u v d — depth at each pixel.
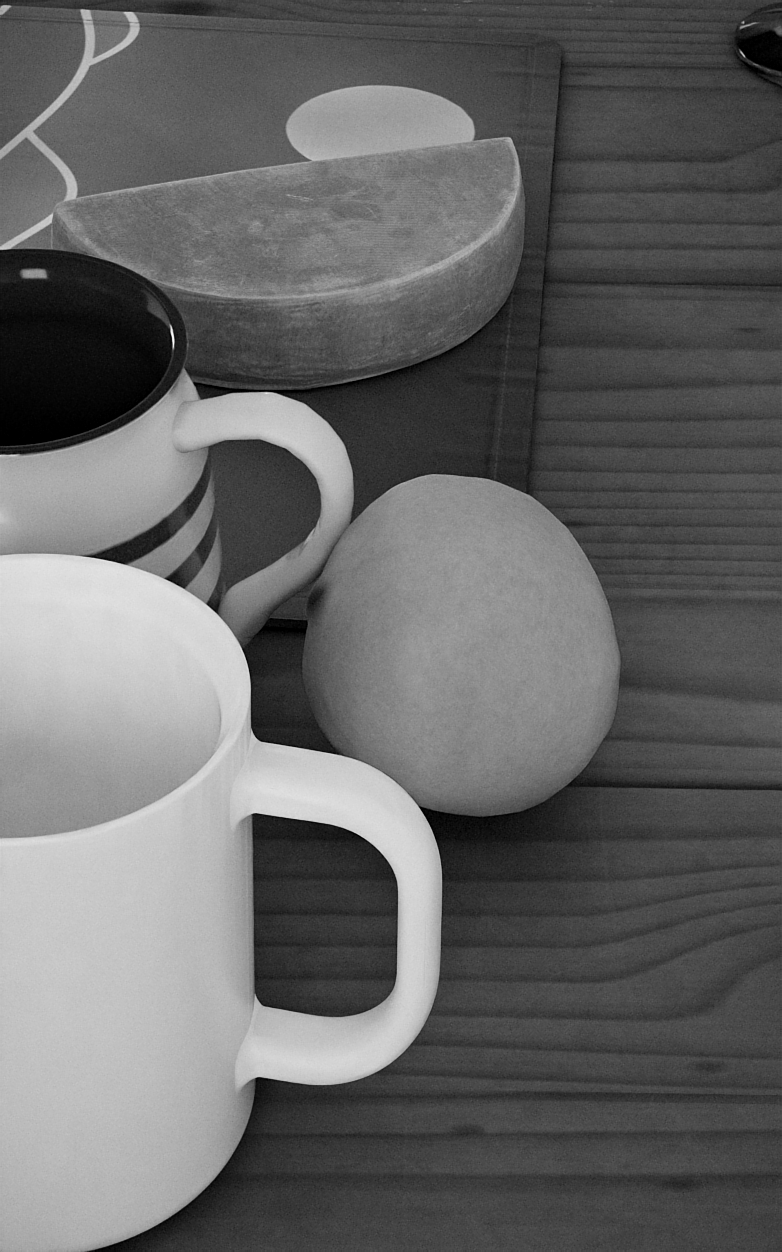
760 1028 0.609
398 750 0.628
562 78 0.967
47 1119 0.531
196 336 0.791
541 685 0.625
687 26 1.001
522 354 0.818
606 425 0.796
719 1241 0.561
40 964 0.514
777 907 0.639
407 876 0.533
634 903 0.639
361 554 0.636
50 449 0.624
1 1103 0.529
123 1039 0.528
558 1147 0.580
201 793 0.517
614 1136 0.583
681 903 0.640
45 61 0.963
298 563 0.664
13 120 0.929
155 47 0.973
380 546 0.631
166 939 0.524
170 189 0.827
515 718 0.624
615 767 0.677
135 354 0.690
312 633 0.642
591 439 0.790
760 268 0.866
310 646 0.642
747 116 0.947
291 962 0.622
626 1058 0.601
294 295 0.785
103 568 0.567
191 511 0.657
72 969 0.516
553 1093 0.592
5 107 0.936
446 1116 0.587
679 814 0.664
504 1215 0.566
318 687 0.638
